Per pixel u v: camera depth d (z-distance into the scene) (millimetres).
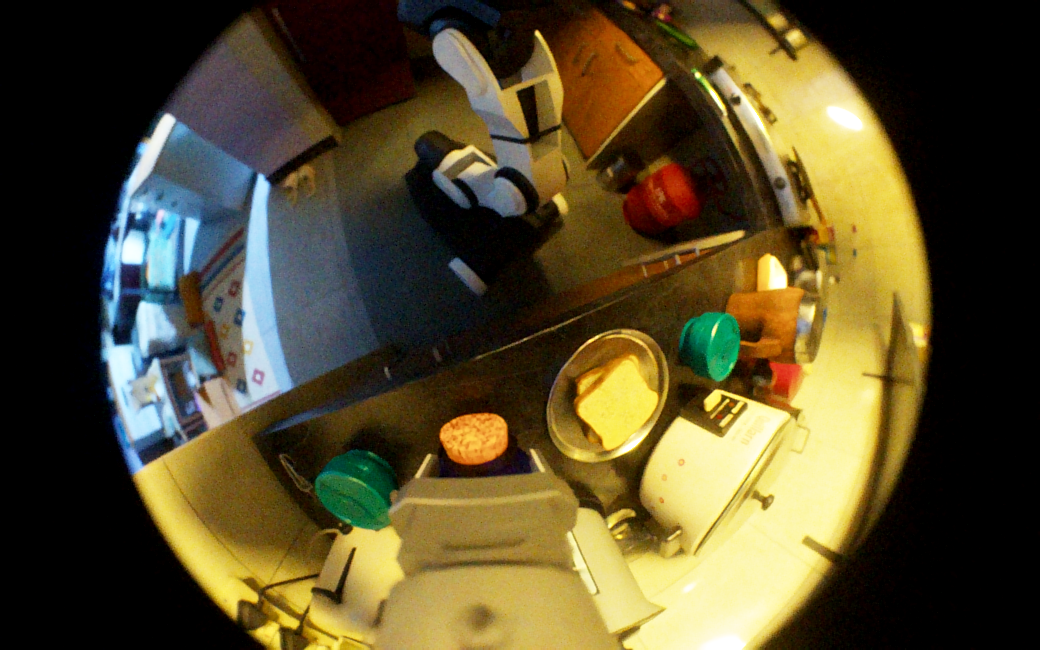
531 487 111
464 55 178
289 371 873
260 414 219
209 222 603
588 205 1129
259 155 502
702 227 1029
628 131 739
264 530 102
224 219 657
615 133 753
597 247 1151
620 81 527
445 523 80
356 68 482
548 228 1095
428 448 228
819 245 379
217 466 91
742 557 119
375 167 904
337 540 153
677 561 195
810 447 183
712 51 301
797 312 160
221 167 399
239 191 622
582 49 530
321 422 201
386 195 934
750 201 374
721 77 250
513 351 240
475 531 77
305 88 395
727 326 232
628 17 254
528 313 666
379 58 492
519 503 99
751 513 141
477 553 58
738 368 331
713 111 315
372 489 160
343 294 928
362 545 150
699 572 148
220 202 498
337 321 929
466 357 250
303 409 337
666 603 123
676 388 291
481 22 139
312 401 376
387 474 195
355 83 568
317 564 139
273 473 187
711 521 126
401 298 988
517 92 275
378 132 880
